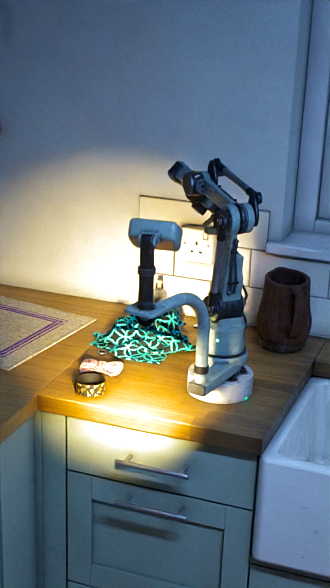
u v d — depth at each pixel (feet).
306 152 8.944
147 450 7.964
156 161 9.091
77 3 8.817
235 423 7.682
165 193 9.172
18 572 8.511
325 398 8.684
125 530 8.363
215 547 8.103
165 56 8.710
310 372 8.640
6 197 9.774
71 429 8.151
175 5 8.520
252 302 9.228
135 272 9.573
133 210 9.347
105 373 8.405
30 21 9.031
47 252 9.835
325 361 8.655
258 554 7.853
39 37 9.056
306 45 8.549
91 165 9.332
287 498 7.574
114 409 7.860
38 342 8.896
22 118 9.407
